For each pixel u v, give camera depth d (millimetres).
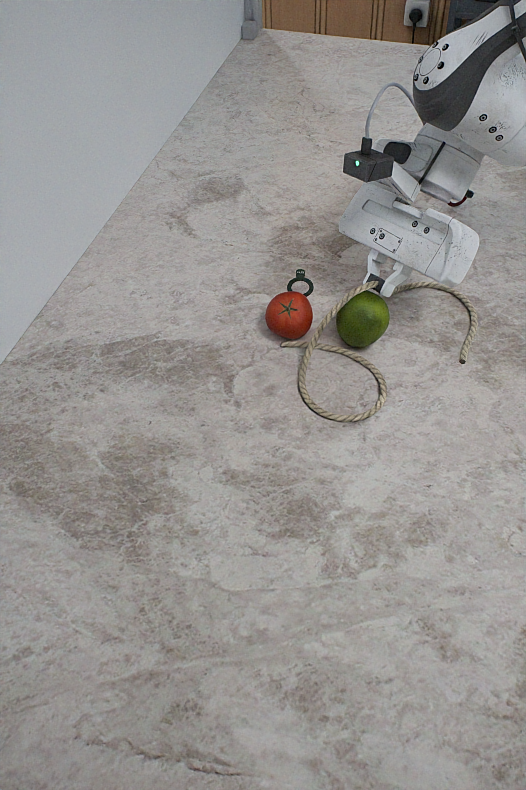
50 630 798
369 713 734
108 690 756
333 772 701
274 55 1634
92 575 838
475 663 763
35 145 1028
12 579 838
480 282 1138
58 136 1077
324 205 1277
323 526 870
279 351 1056
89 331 1093
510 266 1159
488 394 993
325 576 829
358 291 1007
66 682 762
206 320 1101
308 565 838
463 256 943
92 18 1101
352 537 860
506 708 734
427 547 849
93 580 834
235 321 1098
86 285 1160
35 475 929
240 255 1197
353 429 961
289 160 1369
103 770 708
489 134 860
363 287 1009
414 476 912
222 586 825
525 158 889
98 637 792
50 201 1090
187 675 763
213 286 1150
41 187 1062
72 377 1035
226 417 980
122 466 934
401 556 842
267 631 790
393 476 913
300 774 701
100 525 880
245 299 1128
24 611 813
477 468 917
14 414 994
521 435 948
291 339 1070
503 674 755
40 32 991
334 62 1605
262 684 755
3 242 1003
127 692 754
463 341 1058
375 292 1130
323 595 814
